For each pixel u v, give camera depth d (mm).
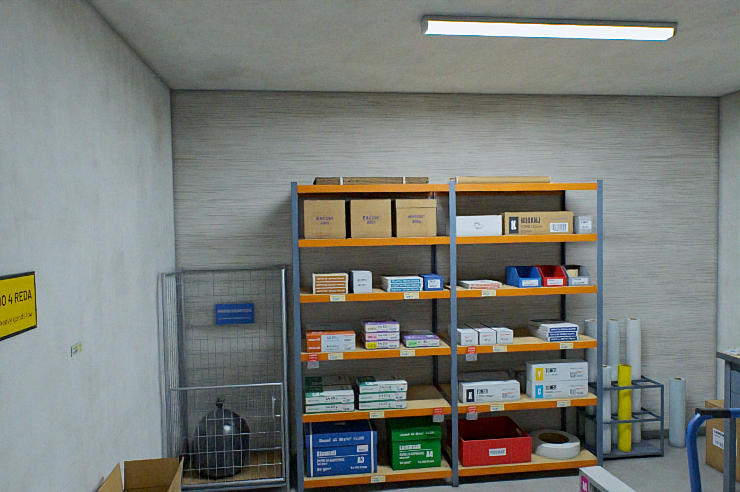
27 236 1702
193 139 3661
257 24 2514
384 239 3332
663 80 3623
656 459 3795
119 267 2550
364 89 3720
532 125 3947
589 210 4026
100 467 2260
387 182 3341
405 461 3457
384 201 3360
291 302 3784
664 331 4138
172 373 3523
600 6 2376
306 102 3744
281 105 3724
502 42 2819
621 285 4080
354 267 3828
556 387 3554
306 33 2640
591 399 3539
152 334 3079
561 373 3554
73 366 2019
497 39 2772
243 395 3768
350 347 3351
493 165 3923
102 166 2361
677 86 3788
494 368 3983
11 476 1579
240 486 3291
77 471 2033
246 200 3720
